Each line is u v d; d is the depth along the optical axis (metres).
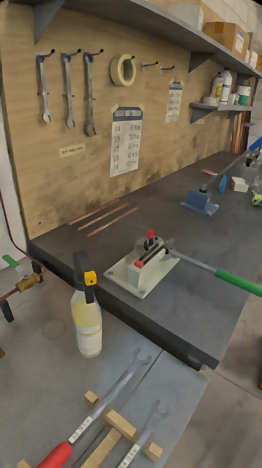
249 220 1.030
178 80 1.131
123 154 1.020
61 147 0.746
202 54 1.089
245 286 0.586
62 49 0.599
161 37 0.865
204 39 0.808
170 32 0.767
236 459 0.950
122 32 0.731
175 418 0.427
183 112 1.306
